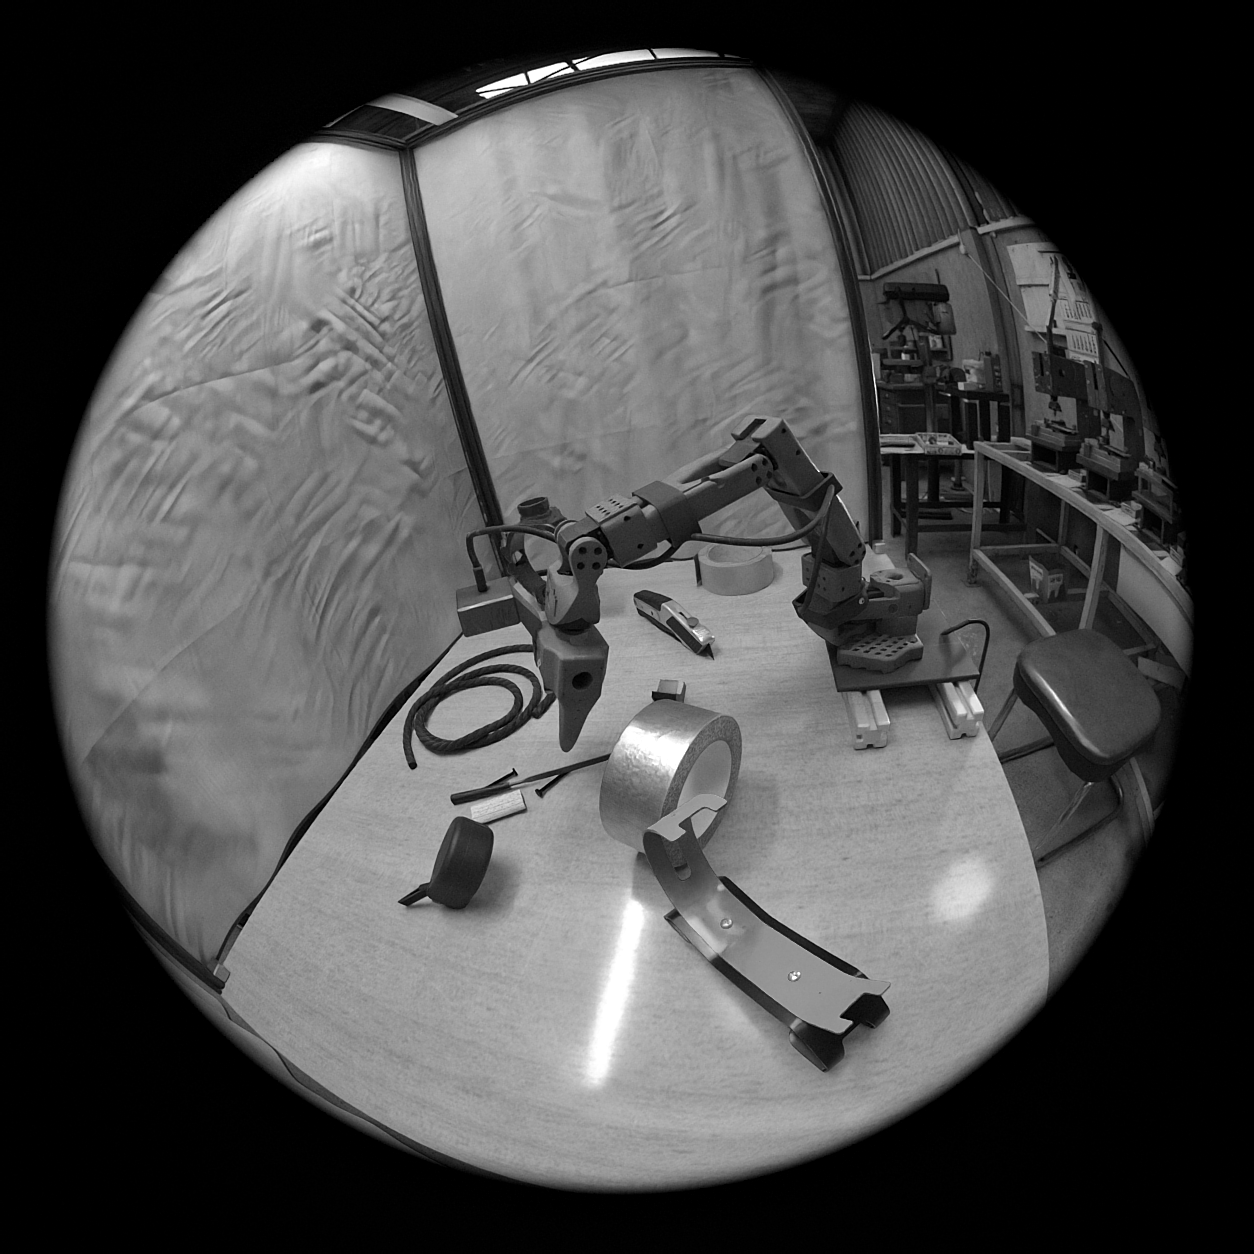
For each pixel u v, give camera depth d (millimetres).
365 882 343
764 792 363
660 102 398
